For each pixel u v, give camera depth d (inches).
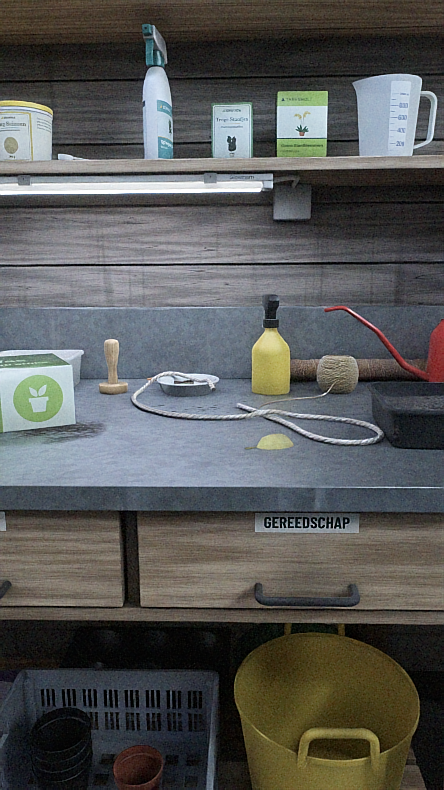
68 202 52.77
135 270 53.78
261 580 29.57
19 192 45.37
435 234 52.36
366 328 53.60
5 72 50.79
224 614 30.18
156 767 42.34
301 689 46.52
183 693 46.28
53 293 54.43
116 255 53.57
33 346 54.87
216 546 29.28
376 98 44.08
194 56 50.09
